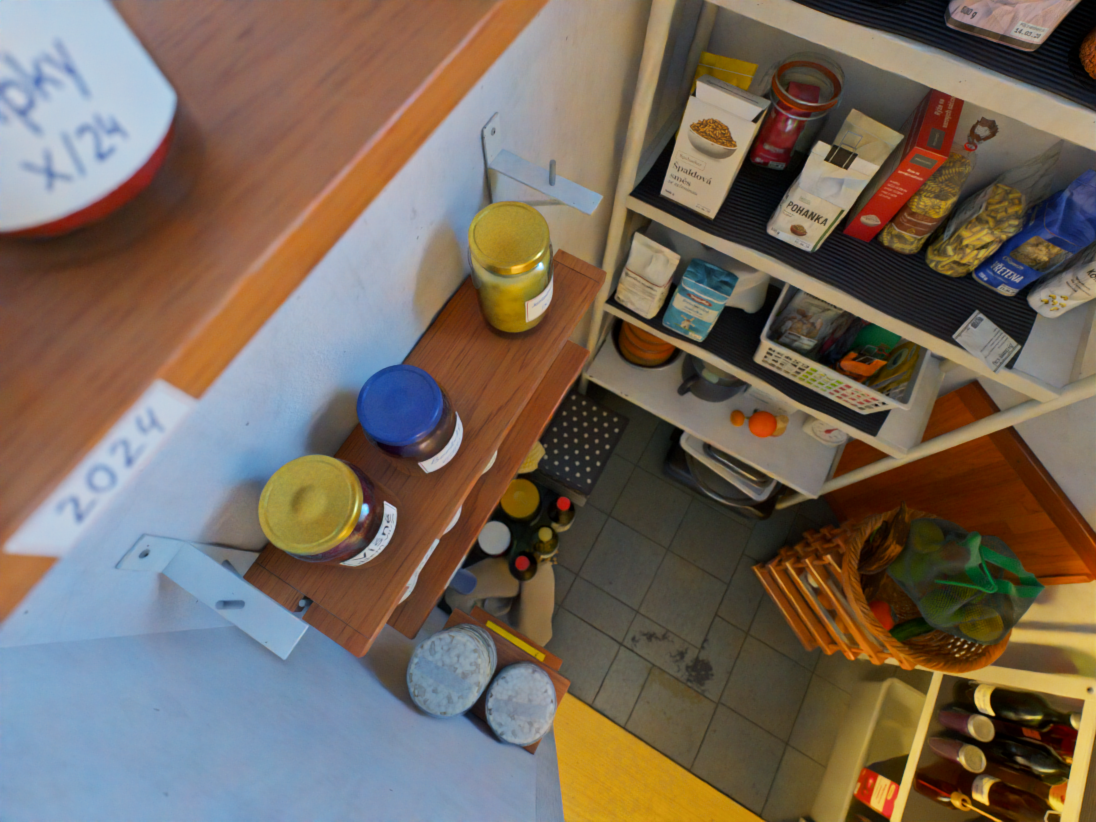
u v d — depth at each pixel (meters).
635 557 1.515
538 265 0.443
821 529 1.435
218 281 0.134
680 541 1.532
